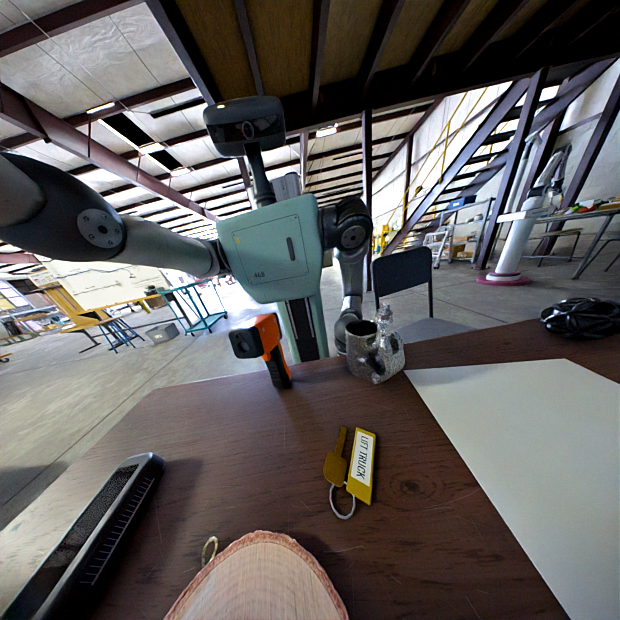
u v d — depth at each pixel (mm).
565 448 122
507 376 186
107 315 2874
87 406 1379
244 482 148
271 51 1266
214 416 225
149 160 5968
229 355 1712
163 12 788
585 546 85
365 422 176
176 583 103
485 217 2648
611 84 2791
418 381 207
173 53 3406
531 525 95
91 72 3398
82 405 1407
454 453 136
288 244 381
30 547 132
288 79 1506
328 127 6339
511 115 2278
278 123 307
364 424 174
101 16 2677
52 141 3737
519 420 145
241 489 144
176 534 125
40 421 1313
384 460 142
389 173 9576
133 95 3993
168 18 812
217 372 1467
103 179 6331
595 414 136
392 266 696
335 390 225
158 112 4300
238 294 5386
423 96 1695
